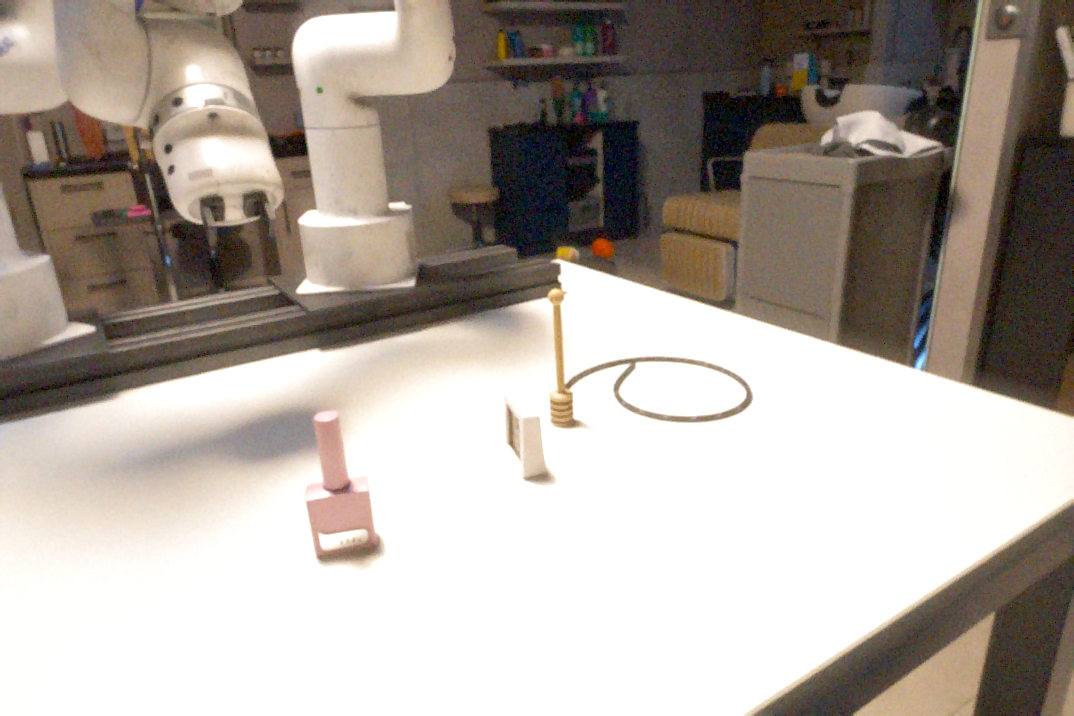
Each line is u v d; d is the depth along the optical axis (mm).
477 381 681
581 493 490
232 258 4158
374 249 805
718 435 560
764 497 476
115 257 3464
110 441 595
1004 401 595
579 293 943
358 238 795
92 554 448
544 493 492
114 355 684
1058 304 1673
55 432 615
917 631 387
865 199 1680
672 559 420
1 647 375
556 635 367
